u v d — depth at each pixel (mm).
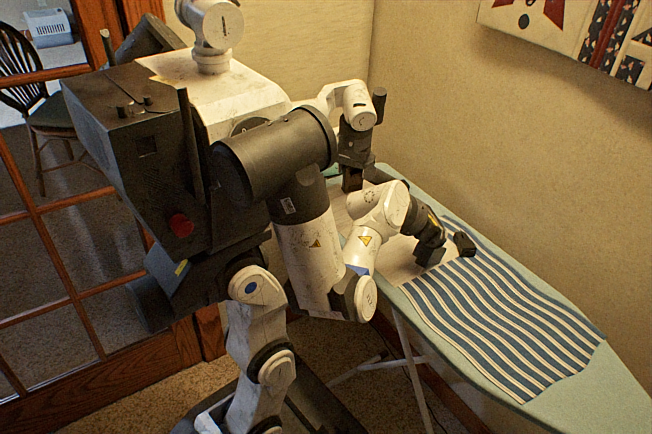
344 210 1328
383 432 1745
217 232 800
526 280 1140
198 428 1418
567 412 881
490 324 1034
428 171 1470
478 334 1013
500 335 1012
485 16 1090
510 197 1230
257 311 1048
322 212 657
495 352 978
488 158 1248
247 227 848
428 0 1240
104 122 611
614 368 957
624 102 913
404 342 1395
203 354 1923
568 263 1147
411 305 1070
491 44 1122
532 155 1130
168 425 1739
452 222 1303
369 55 1523
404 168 1567
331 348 2020
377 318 2068
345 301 712
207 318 1784
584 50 931
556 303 1085
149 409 1784
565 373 944
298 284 708
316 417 1581
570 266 1145
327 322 2126
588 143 1002
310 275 689
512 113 1138
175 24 1142
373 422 1773
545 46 995
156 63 762
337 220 1293
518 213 1225
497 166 1231
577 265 1127
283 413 1611
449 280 1133
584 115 989
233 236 839
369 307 770
